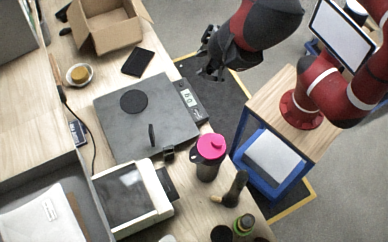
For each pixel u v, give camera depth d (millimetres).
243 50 574
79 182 608
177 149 1123
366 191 2008
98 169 1075
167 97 1167
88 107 1189
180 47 2520
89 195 597
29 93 704
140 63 1277
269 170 1788
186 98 1180
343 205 1960
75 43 1340
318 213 1933
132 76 1263
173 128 1109
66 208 542
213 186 1065
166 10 2722
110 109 1135
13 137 649
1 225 516
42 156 632
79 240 516
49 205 531
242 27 528
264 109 1366
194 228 997
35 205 532
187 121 1124
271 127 1336
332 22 947
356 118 924
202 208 1028
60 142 649
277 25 476
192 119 1129
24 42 728
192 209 1025
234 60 578
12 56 740
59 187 559
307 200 1970
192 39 2566
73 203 573
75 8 1261
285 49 2563
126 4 1345
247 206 1036
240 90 2342
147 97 1157
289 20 470
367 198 1984
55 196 548
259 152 1838
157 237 978
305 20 2752
